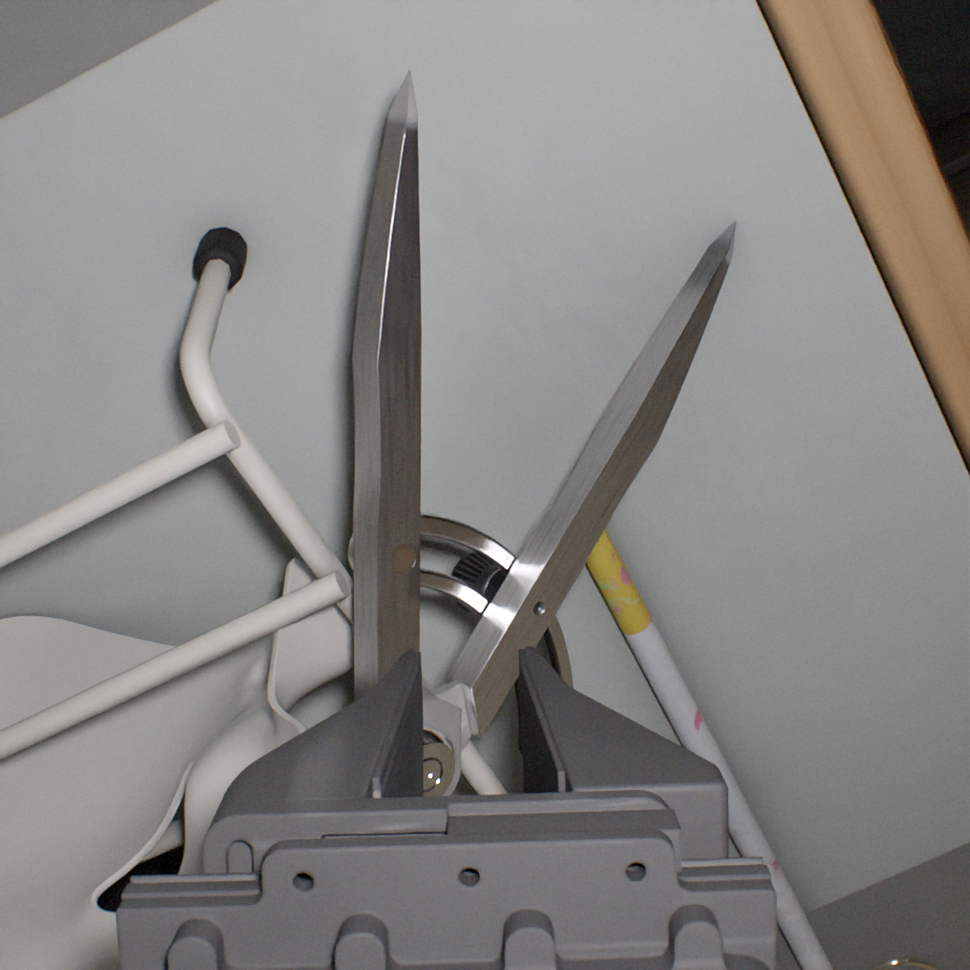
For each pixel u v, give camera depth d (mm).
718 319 363
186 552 393
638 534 394
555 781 219
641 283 358
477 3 324
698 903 191
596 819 200
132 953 191
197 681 375
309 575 343
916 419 378
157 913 191
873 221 352
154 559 394
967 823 449
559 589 336
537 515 390
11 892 349
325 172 342
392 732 236
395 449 300
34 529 307
